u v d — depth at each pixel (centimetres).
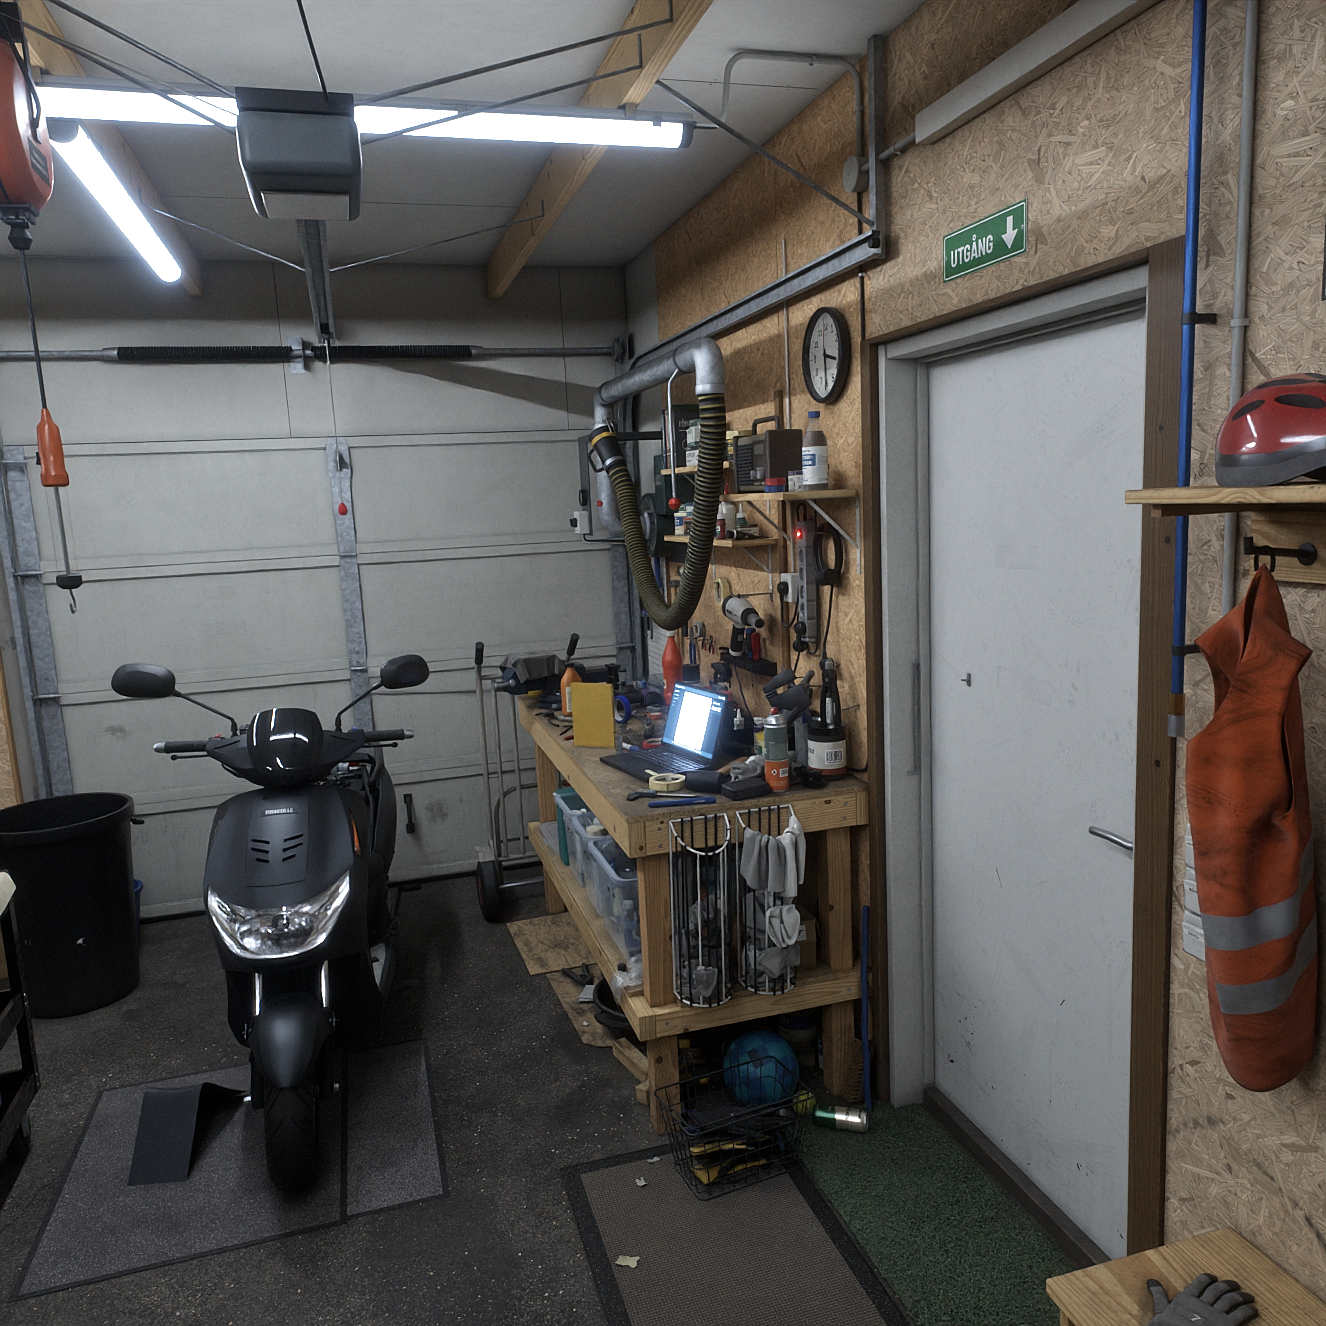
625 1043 329.3
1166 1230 192.1
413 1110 306.6
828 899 293.9
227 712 455.1
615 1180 270.2
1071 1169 239.5
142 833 452.3
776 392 322.5
